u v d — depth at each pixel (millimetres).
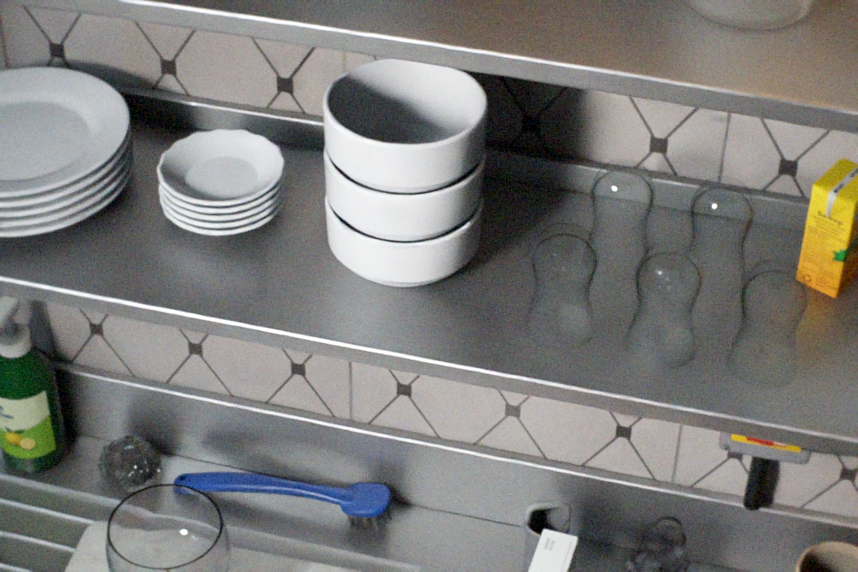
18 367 1821
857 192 1392
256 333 1416
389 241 1488
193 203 1480
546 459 1802
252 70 1584
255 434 1878
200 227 1492
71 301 1450
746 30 1210
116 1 1236
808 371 1379
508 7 1227
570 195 1555
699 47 1191
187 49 1588
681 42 1195
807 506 1753
